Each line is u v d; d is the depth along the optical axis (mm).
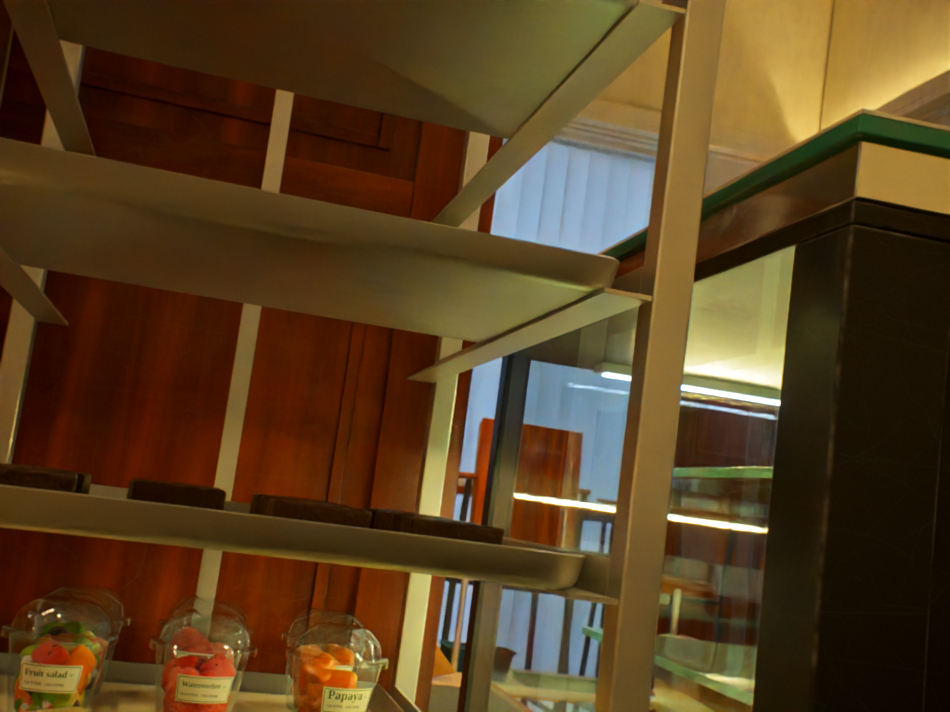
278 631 1338
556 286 695
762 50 6015
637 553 664
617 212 5804
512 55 813
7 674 1152
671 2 735
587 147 5873
